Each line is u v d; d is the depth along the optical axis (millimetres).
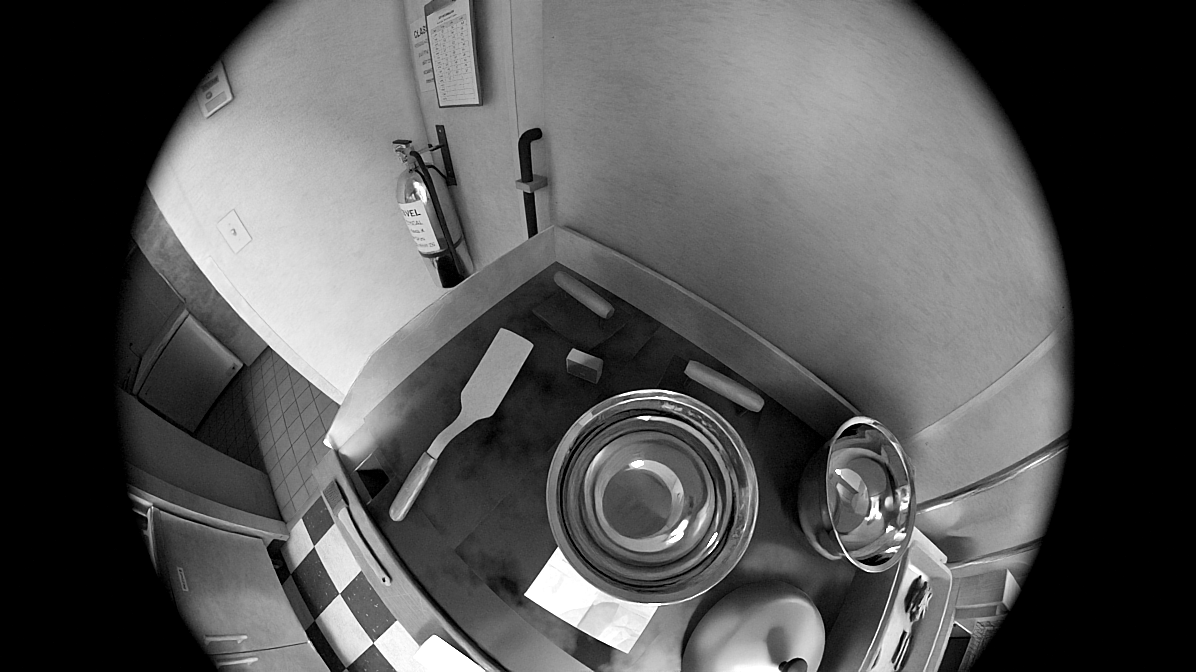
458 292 488
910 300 235
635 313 591
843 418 394
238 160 250
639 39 240
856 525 332
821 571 316
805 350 419
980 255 122
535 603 309
